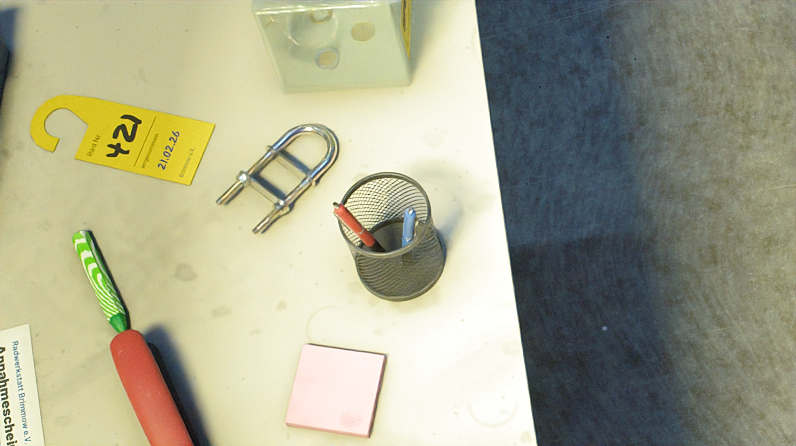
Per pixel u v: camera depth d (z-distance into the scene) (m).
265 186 1.417
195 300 1.359
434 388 1.328
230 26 1.502
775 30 2.434
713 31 2.430
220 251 1.384
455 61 1.489
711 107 2.363
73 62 1.478
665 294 2.212
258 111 1.456
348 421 1.299
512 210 2.268
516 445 1.306
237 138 1.441
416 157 1.437
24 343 1.330
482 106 1.465
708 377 2.153
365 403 1.308
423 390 1.327
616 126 2.342
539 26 2.425
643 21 2.435
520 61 2.392
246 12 1.511
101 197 1.406
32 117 1.446
